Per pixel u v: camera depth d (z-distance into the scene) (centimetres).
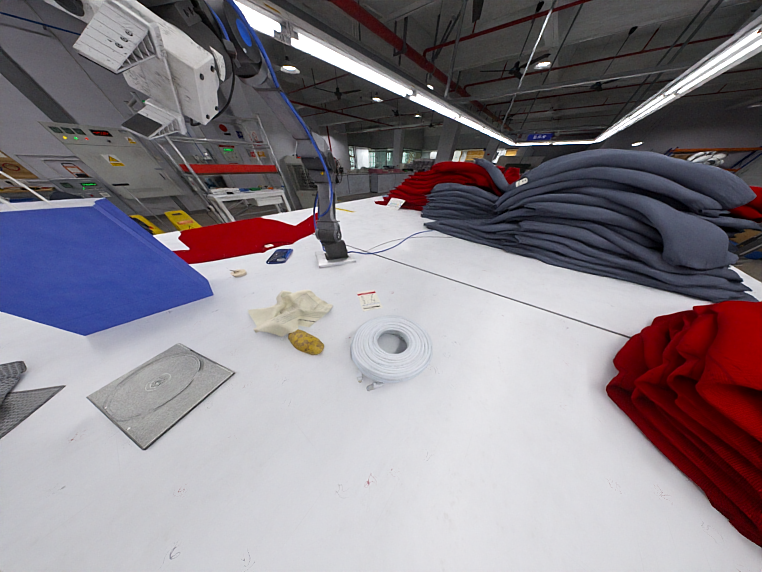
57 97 255.8
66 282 34.2
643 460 24.3
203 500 21.0
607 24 350.7
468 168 106.0
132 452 24.3
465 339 40.7
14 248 29.0
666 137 937.6
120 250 36.2
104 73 270.5
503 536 19.2
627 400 29.4
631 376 31.4
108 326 41.8
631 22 337.6
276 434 26.1
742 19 382.9
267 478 22.5
